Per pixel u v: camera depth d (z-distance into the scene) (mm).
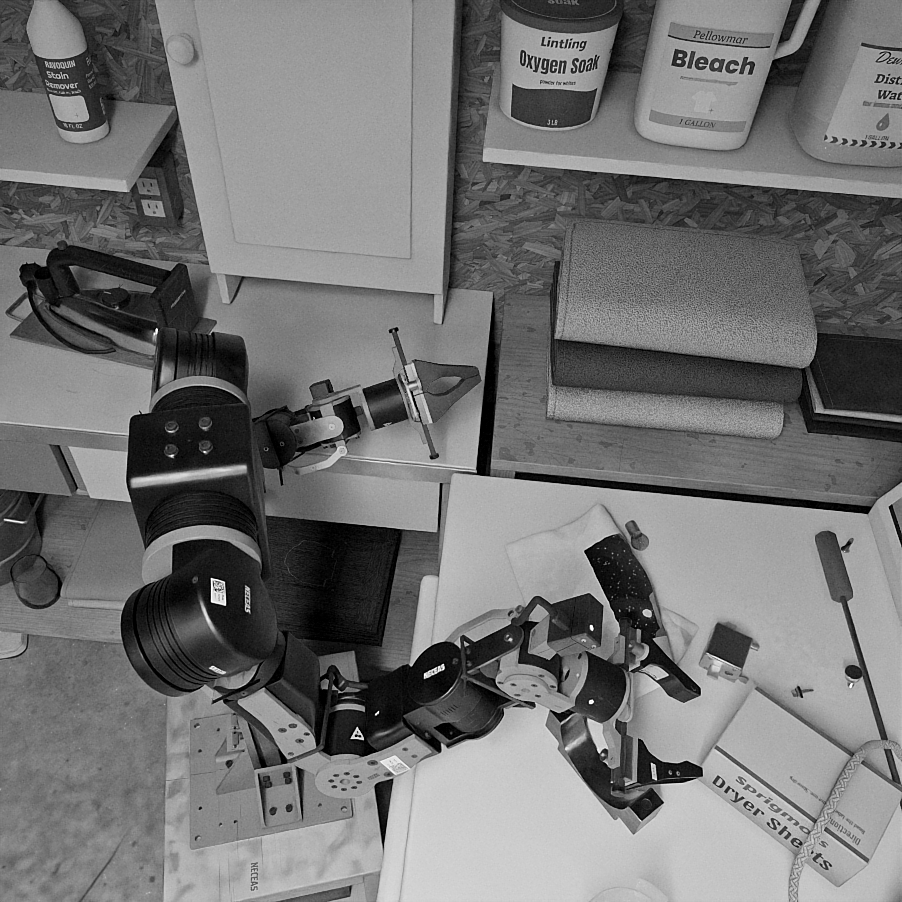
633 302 1136
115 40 1232
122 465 1290
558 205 1364
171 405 839
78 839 1701
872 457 1271
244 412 803
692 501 1177
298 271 1327
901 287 1422
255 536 781
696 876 850
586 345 1188
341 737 824
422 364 1088
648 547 1120
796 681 1000
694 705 973
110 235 1485
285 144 1165
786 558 1119
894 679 1008
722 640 997
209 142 1178
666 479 1229
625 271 1184
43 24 1090
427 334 1411
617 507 1163
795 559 1119
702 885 845
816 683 999
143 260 1507
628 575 1030
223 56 1083
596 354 1180
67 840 1699
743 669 1007
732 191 1320
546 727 946
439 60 1067
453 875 839
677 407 1236
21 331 1356
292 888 1229
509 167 1323
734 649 990
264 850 1261
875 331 1473
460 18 1135
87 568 1772
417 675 796
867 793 838
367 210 1230
